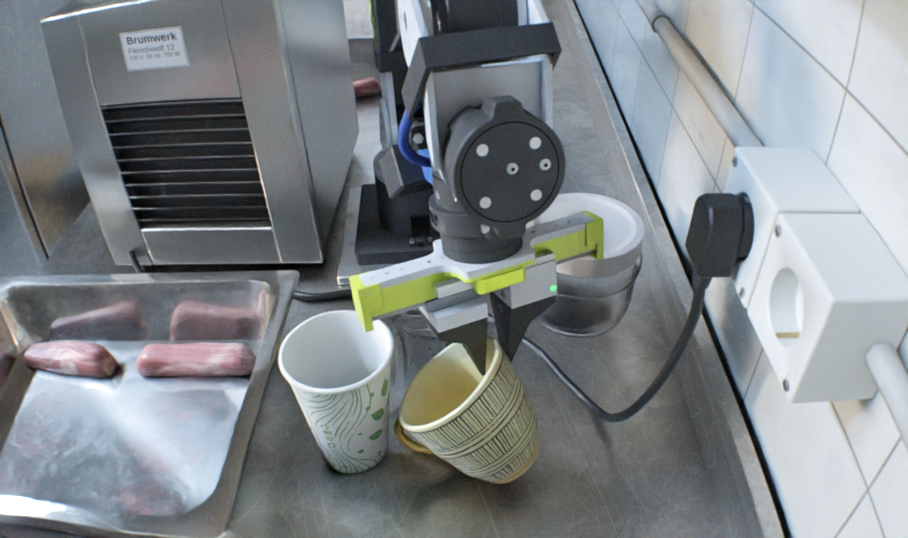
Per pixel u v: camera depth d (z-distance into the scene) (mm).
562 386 571
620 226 579
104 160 613
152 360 569
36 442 519
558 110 1008
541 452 518
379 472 506
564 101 1033
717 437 479
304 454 519
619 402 556
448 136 361
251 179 643
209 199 657
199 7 524
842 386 307
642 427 536
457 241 424
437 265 431
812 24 369
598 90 930
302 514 478
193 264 716
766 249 343
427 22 355
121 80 562
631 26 831
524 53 339
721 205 360
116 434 532
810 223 318
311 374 498
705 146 570
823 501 362
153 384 577
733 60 501
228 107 596
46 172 1994
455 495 489
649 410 549
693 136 601
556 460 512
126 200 641
